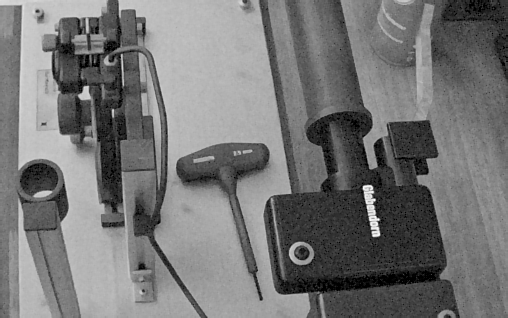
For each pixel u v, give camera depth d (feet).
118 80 2.149
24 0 3.069
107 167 2.665
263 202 2.714
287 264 1.279
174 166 2.746
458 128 2.978
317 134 1.513
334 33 1.552
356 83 1.520
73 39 2.163
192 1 3.091
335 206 1.335
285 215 1.319
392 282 1.324
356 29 3.152
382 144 1.478
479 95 3.060
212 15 3.068
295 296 2.566
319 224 1.317
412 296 1.275
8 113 2.829
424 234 1.326
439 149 2.926
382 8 2.956
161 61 2.945
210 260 2.597
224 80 2.931
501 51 3.128
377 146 1.486
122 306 2.496
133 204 2.120
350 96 1.489
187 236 2.630
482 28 3.223
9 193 2.683
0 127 2.799
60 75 2.141
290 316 2.532
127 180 2.012
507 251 2.754
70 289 2.113
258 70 2.966
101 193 2.497
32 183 1.937
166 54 2.962
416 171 1.509
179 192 2.702
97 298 2.500
